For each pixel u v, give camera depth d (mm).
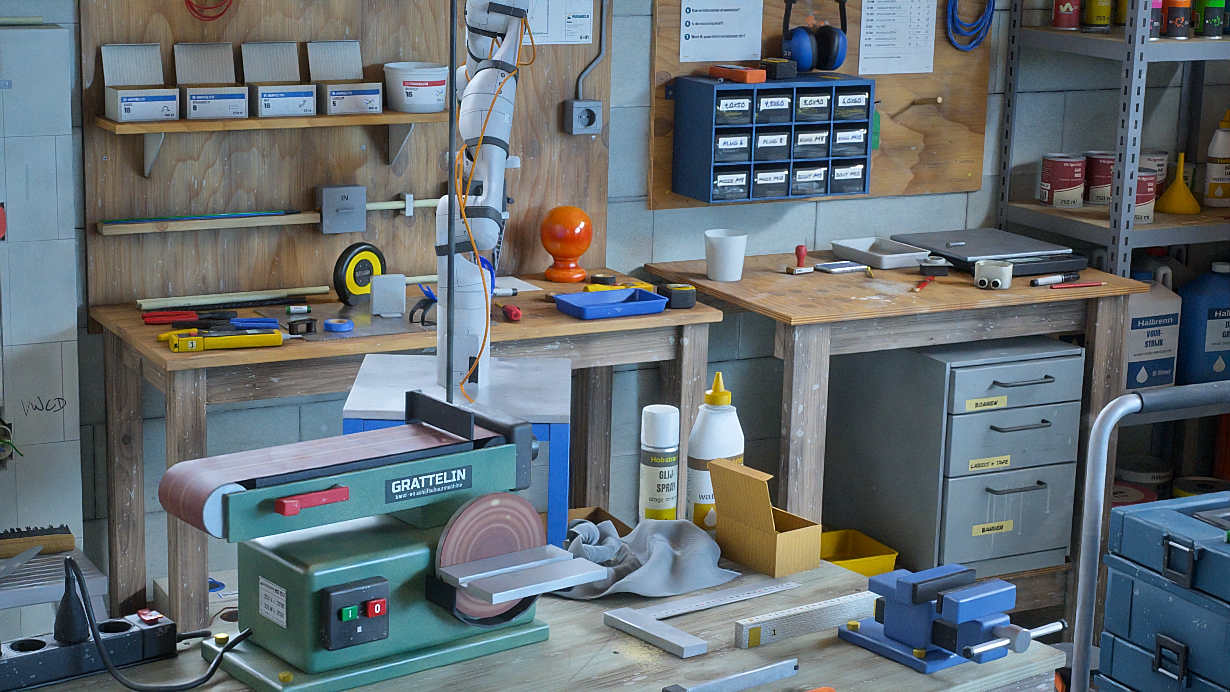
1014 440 4862
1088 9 5348
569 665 2593
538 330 4326
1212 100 5722
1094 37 5108
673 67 4926
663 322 4458
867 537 4992
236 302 4416
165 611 4441
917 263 5042
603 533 2940
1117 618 2935
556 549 2612
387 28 4585
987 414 4810
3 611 4372
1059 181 5368
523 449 2650
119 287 4430
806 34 4971
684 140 4918
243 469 2468
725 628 2729
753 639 2667
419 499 2568
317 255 4617
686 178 4924
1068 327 4926
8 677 2455
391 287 4367
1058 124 5500
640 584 2808
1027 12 5382
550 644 2658
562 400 3798
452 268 2919
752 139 4862
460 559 2554
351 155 4606
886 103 5219
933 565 4851
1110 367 4958
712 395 3016
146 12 4340
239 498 2416
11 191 4206
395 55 4606
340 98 4447
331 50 4521
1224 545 2783
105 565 4558
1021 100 5430
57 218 4259
